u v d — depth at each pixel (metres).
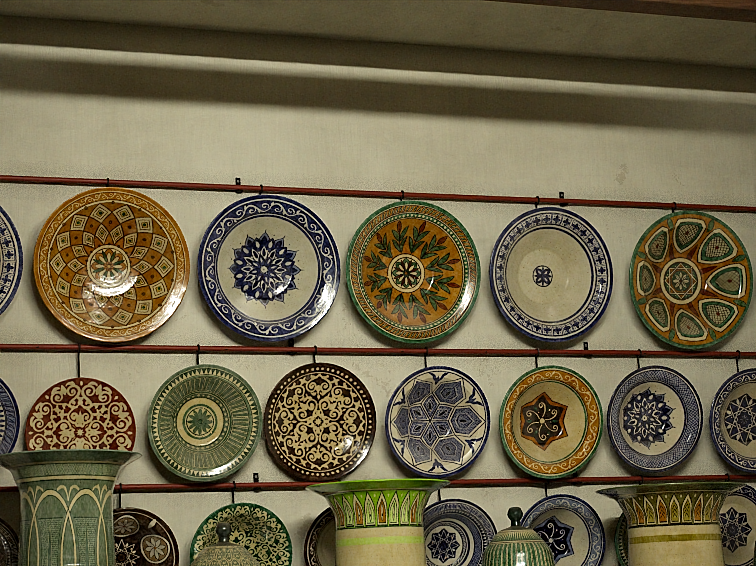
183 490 3.858
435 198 4.208
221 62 4.098
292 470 3.913
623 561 4.092
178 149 4.019
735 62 4.525
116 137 3.976
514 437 4.075
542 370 4.093
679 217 4.299
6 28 3.944
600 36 4.272
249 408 3.857
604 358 4.268
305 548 3.835
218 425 3.889
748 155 4.528
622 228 4.360
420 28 4.157
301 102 4.144
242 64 4.115
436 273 4.132
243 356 3.967
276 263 4.008
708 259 4.365
